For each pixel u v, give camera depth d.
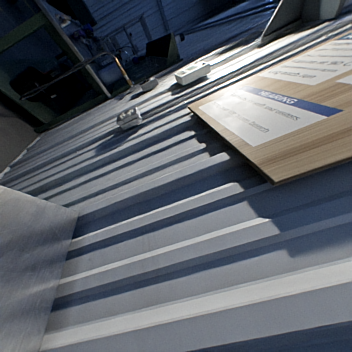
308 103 0.289
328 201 0.192
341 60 0.344
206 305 0.164
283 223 0.194
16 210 0.238
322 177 0.219
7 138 1.101
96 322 0.203
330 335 0.128
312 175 0.227
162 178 0.323
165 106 0.602
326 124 0.241
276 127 0.278
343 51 0.366
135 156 0.457
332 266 0.155
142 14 2.097
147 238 0.260
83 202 0.407
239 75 0.593
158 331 0.159
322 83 0.315
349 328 0.123
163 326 0.161
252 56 0.685
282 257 0.176
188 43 1.903
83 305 0.225
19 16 2.063
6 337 0.170
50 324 0.224
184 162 0.360
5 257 0.201
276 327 0.132
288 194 0.221
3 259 0.198
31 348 0.183
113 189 0.395
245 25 1.184
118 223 0.307
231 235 0.207
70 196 0.455
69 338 0.191
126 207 0.331
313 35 0.510
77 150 0.716
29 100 1.251
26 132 1.274
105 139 0.678
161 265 0.215
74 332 0.199
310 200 0.205
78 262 0.281
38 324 0.199
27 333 0.186
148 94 0.935
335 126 0.232
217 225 0.230
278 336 0.129
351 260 0.154
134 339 0.162
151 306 0.192
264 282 0.167
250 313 0.143
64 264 0.290
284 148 0.240
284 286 0.152
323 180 0.216
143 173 0.386
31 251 0.230
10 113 1.222
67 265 0.286
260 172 0.235
